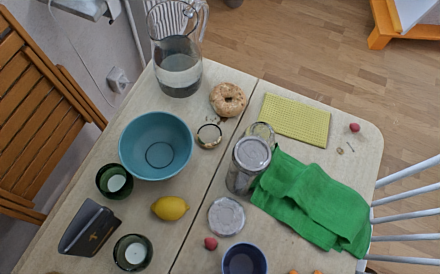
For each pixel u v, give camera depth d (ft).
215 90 2.301
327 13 6.118
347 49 5.745
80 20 3.195
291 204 2.042
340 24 6.006
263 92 2.418
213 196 2.063
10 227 3.428
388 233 4.356
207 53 5.595
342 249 1.945
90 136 4.312
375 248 4.265
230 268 1.856
